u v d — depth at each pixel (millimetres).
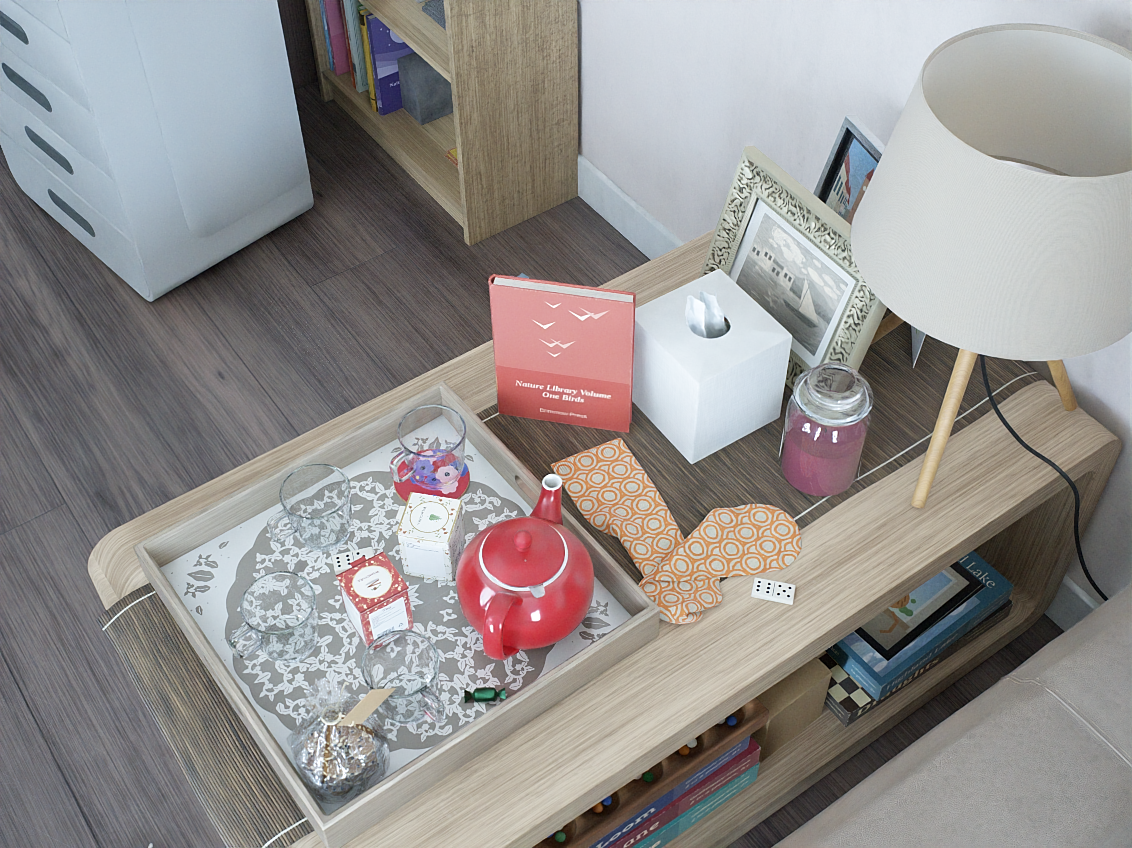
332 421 1776
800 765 1878
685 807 1760
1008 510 1671
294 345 2499
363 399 2410
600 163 2659
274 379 2443
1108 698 1330
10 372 2462
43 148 2526
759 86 2127
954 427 1756
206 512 1606
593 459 1724
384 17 2526
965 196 1358
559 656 1526
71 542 2211
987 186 1338
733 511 1668
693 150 2365
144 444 2346
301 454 1740
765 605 1583
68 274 2632
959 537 1644
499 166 2581
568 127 2626
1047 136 1605
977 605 1944
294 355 2482
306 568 1608
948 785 1273
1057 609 2069
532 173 2647
